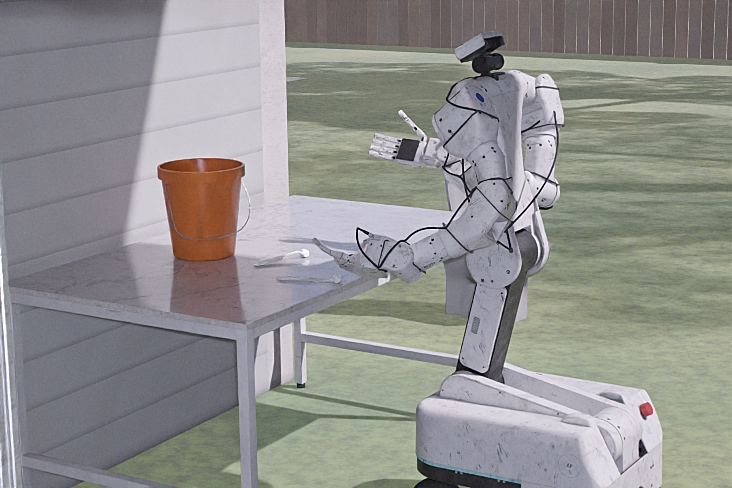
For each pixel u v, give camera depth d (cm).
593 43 1768.0
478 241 385.5
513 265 412.6
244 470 395.2
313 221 507.4
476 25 1840.6
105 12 462.6
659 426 436.4
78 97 455.9
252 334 388.6
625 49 1749.4
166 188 447.1
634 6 1734.0
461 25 1850.9
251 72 532.1
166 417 509.4
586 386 441.0
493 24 1828.7
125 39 471.9
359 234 486.6
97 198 468.0
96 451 479.6
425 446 422.0
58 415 462.4
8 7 427.1
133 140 480.1
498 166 387.3
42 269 449.8
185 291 417.7
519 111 421.2
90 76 459.6
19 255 440.8
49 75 444.1
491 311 425.0
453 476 418.2
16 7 429.8
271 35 540.4
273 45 542.1
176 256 455.9
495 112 409.4
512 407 422.7
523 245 419.8
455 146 392.8
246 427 392.1
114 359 482.8
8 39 428.3
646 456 424.5
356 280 428.3
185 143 503.5
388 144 466.5
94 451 478.8
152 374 500.5
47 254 451.0
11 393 104.3
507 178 386.3
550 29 1792.2
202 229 448.8
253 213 521.8
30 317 447.4
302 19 1966.3
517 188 419.4
